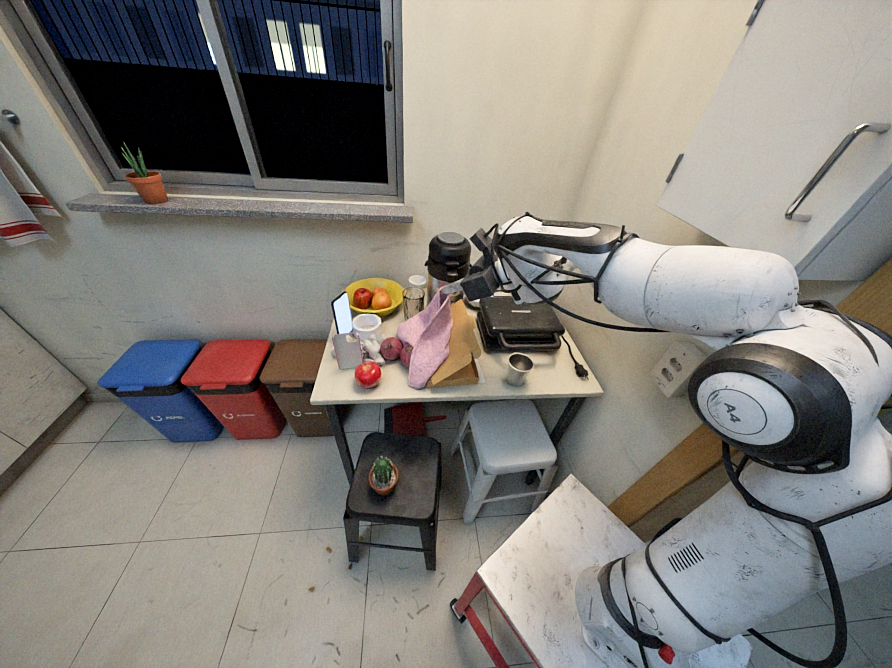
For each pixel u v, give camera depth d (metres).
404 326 1.002
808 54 0.386
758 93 0.441
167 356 1.284
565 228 0.480
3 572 1.104
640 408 0.839
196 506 1.305
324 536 1.255
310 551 1.213
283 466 1.457
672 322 0.366
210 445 1.510
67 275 1.174
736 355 0.279
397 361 1.001
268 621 1.056
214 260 1.184
